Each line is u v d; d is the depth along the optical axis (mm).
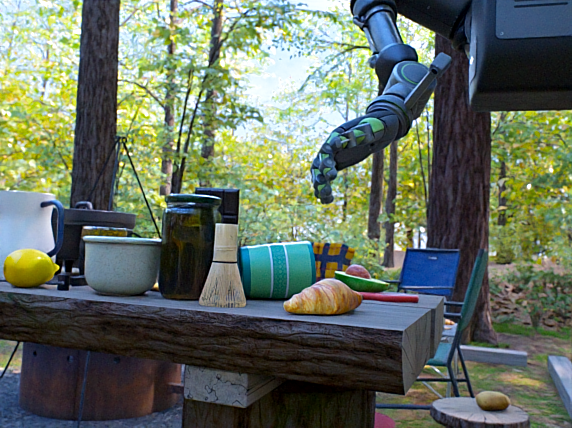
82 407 2400
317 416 795
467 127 5396
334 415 800
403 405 2308
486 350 4558
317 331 638
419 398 3324
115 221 1170
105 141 6815
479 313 5354
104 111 6808
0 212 983
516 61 715
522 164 29046
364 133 685
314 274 849
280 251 856
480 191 5392
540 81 717
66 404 2635
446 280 4158
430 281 4302
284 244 873
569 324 7122
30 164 12306
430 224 5590
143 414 2748
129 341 738
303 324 646
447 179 5439
